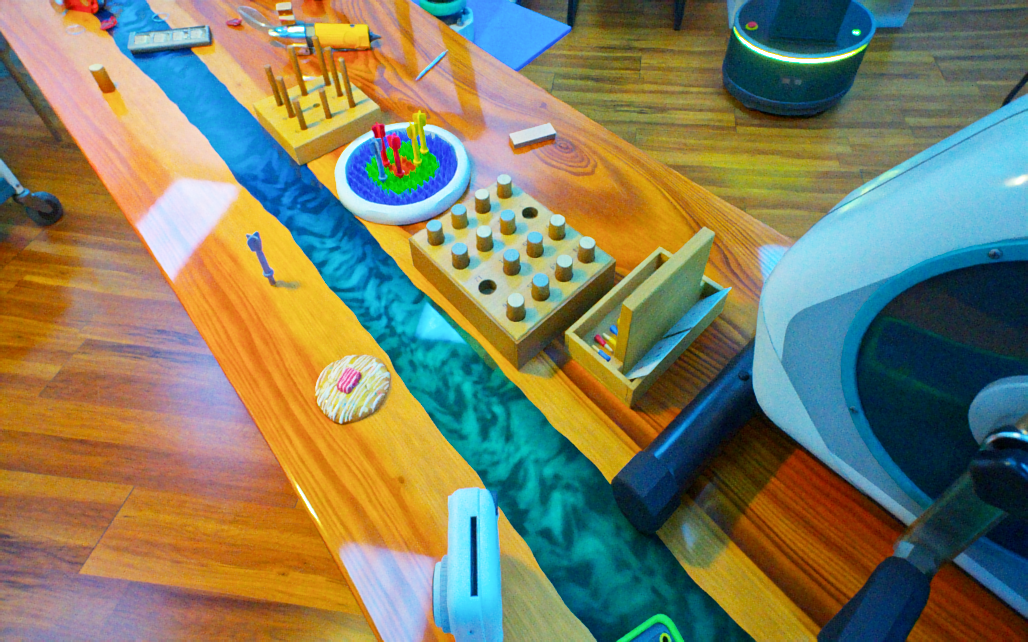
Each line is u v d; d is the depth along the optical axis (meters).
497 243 0.840
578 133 1.104
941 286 0.417
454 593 0.479
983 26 2.827
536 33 1.687
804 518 0.640
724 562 0.612
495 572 0.493
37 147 2.460
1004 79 2.562
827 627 0.530
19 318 1.911
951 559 0.477
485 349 0.790
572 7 2.974
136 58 1.283
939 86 2.564
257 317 0.837
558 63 2.860
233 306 0.851
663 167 1.030
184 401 1.704
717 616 0.581
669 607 0.586
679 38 2.955
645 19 3.094
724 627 0.576
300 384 0.764
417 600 0.596
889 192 0.458
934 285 0.419
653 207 0.965
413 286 0.868
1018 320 0.393
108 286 1.990
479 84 1.222
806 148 2.360
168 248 0.928
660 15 3.112
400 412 0.732
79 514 1.513
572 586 0.599
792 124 2.464
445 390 0.751
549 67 2.840
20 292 1.979
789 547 0.621
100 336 1.860
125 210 0.984
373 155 1.052
